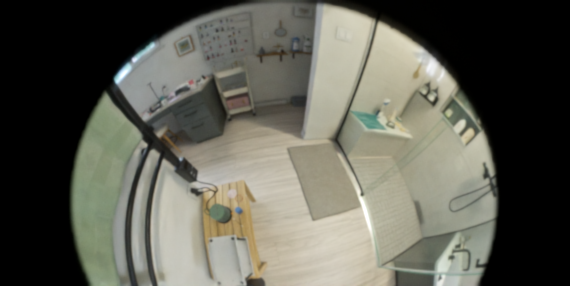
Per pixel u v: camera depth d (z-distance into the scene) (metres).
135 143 0.153
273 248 0.961
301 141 1.307
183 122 0.919
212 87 0.916
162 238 0.335
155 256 0.270
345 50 0.320
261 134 1.349
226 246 0.468
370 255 0.918
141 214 0.254
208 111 0.930
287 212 1.055
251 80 1.103
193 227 0.574
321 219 1.034
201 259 0.557
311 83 0.678
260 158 1.231
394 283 0.792
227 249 0.464
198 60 0.546
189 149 1.325
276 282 0.870
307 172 1.162
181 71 0.577
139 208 0.248
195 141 1.244
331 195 1.092
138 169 0.194
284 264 0.920
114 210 0.098
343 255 0.932
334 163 1.199
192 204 0.608
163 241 0.336
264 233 1.000
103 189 0.067
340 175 1.155
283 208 1.066
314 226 1.016
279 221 1.031
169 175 0.433
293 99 1.453
